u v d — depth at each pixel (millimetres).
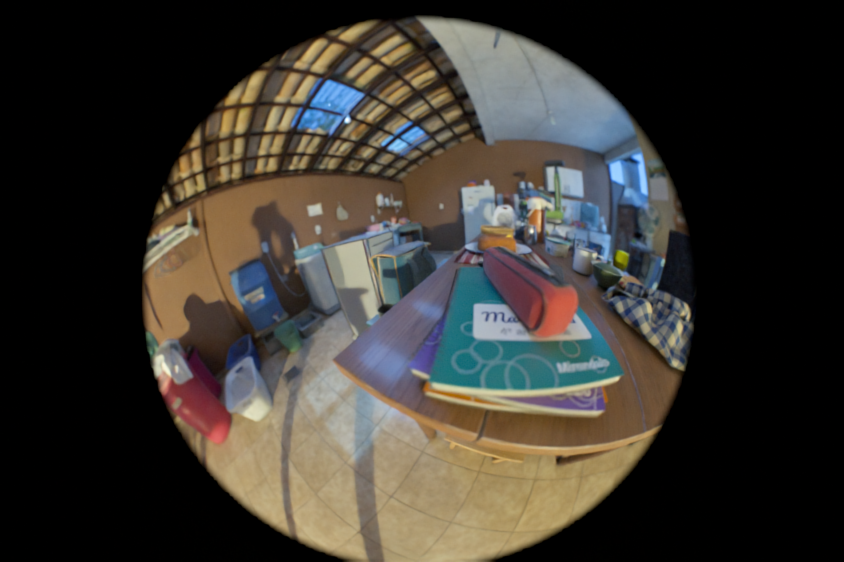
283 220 1379
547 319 100
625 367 60
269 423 485
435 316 251
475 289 231
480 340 137
